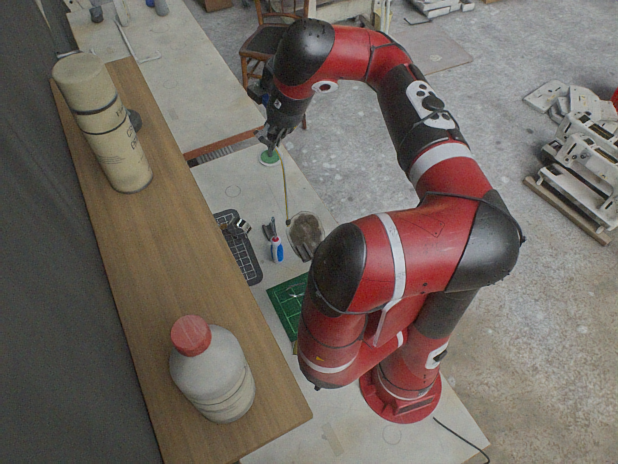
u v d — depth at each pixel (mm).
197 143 1648
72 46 2172
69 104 567
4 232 324
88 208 687
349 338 600
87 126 590
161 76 1880
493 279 505
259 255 1367
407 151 609
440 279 493
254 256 1362
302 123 2783
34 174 475
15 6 854
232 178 1548
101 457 322
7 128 447
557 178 2434
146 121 802
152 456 457
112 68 893
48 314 341
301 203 1484
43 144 582
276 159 1587
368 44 721
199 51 1984
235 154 1615
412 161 602
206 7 3589
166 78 1872
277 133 922
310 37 683
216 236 657
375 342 766
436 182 557
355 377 823
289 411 515
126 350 548
